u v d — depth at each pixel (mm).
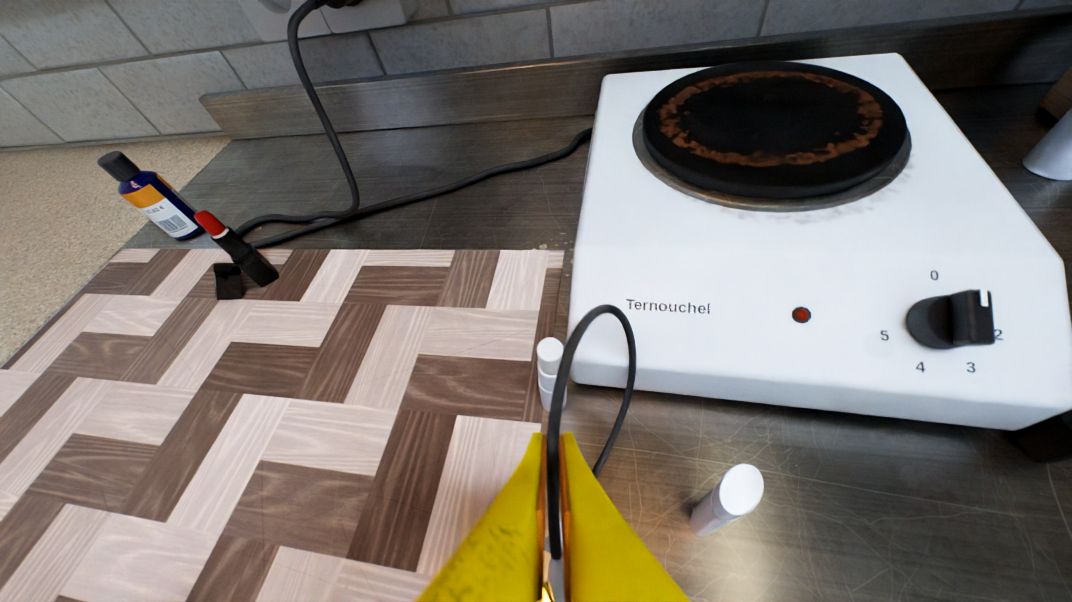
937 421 202
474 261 340
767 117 263
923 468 202
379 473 243
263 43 460
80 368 337
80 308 386
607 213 246
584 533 71
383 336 307
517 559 63
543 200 376
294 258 381
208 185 496
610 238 233
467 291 321
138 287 392
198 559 229
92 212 501
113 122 590
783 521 198
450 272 337
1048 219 277
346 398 278
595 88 428
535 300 304
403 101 475
